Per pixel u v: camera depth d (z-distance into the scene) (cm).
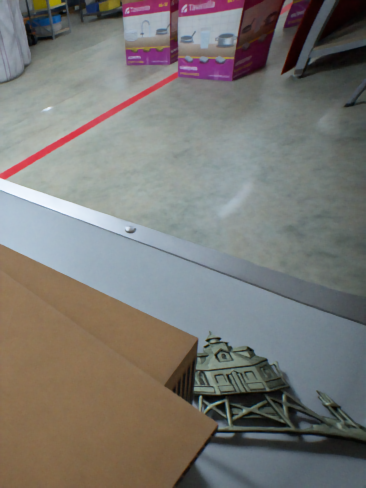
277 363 12.9
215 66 268.9
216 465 11.1
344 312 14.2
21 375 8.1
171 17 315.6
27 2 588.2
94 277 19.0
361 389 12.3
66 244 21.9
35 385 7.8
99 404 7.2
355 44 217.3
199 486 10.8
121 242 20.8
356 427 11.4
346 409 11.9
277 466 11.0
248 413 11.8
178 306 16.3
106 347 8.2
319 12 219.2
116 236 21.4
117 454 6.3
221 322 15.1
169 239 20.0
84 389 7.5
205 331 14.9
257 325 14.6
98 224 22.7
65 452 6.6
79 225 23.2
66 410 7.2
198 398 12.8
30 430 7.1
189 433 6.3
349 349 13.2
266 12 250.1
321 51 224.4
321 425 11.4
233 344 14.1
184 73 294.5
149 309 16.5
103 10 695.4
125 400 7.1
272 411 11.8
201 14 260.8
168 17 315.0
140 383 7.3
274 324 14.4
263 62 271.1
